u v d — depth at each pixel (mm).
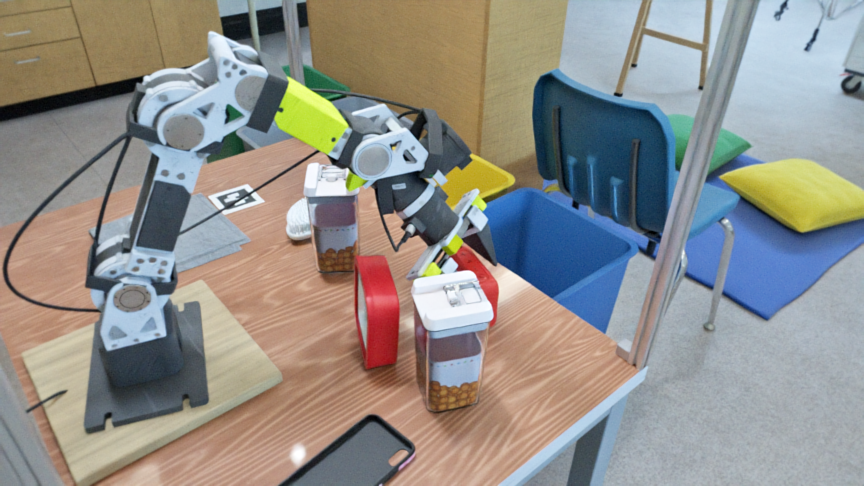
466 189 1742
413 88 1888
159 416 699
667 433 1588
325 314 867
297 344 819
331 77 2240
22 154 2729
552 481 1470
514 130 1811
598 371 790
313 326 847
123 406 699
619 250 1395
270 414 725
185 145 599
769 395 1698
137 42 3146
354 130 674
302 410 731
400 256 980
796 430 1604
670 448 1552
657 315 739
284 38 4099
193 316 821
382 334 737
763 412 1650
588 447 883
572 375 784
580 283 1248
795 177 2401
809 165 2498
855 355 1828
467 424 719
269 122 618
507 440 702
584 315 1347
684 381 1732
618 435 1580
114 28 3050
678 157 2637
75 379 741
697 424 1613
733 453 1544
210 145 617
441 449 691
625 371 791
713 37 4298
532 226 1586
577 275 1521
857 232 2342
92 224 1035
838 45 4203
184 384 726
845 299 2036
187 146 600
